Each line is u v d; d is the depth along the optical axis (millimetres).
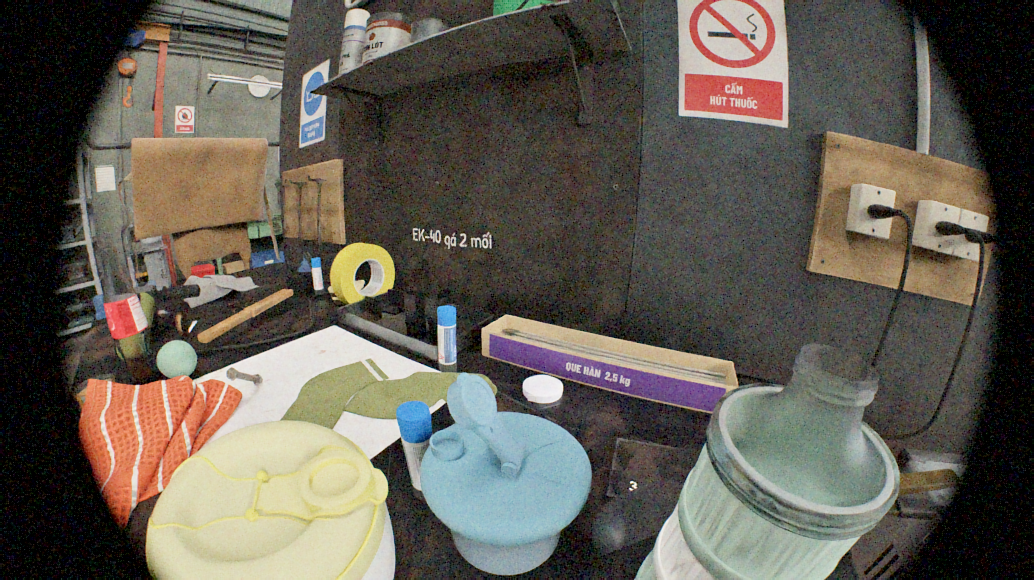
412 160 706
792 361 442
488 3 525
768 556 66
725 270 470
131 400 197
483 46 462
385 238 806
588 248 571
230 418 272
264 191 1113
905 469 248
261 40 2808
